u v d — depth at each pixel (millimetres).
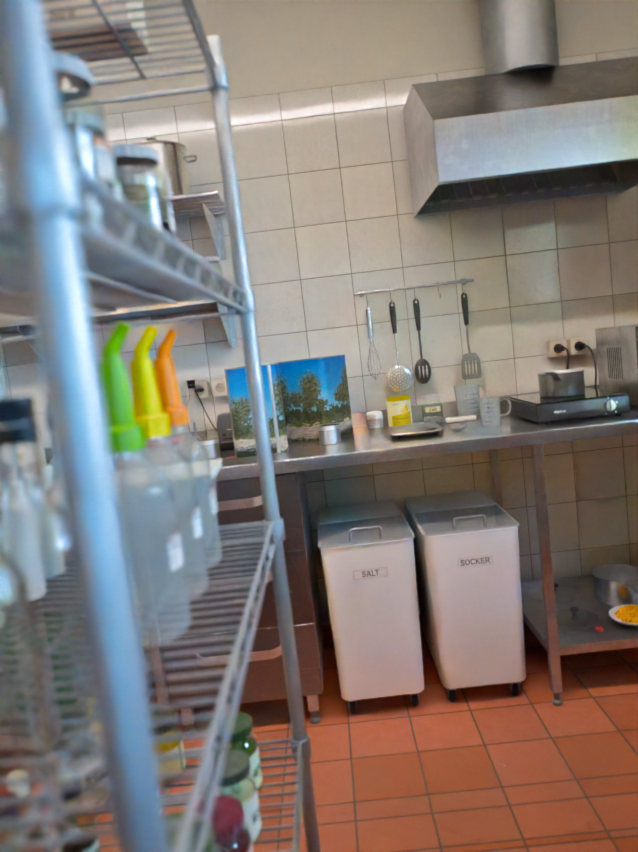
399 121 2628
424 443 2132
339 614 2225
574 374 2330
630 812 1716
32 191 289
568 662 2505
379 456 2122
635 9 2580
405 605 2223
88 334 309
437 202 2602
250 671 2229
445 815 1782
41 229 295
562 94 2127
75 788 469
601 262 2680
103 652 316
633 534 2799
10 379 2753
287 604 1170
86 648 320
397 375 2666
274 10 2592
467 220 2666
